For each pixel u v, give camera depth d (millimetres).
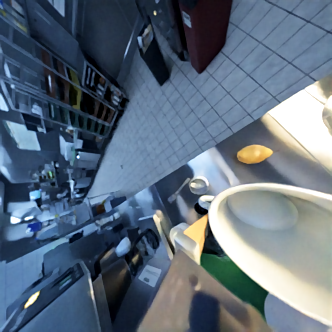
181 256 57
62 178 4441
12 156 2512
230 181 301
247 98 839
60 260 947
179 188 425
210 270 366
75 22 1200
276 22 700
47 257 898
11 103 1337
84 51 1532
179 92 1264
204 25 712
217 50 919
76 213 1760
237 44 850
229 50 890
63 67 1474
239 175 285
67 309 187
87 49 1527
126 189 2495
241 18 819
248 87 829
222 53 927
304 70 642
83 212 1850
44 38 1267
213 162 329
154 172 1723
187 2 610
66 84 1417
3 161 2523
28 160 2827
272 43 721
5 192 3152
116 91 1815
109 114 2187
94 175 4390
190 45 892
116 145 2663
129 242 807
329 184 190
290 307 91
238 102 882
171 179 456
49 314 171
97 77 1778
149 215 596
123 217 855
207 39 801
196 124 1154
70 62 1539
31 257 1056
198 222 96
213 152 326
